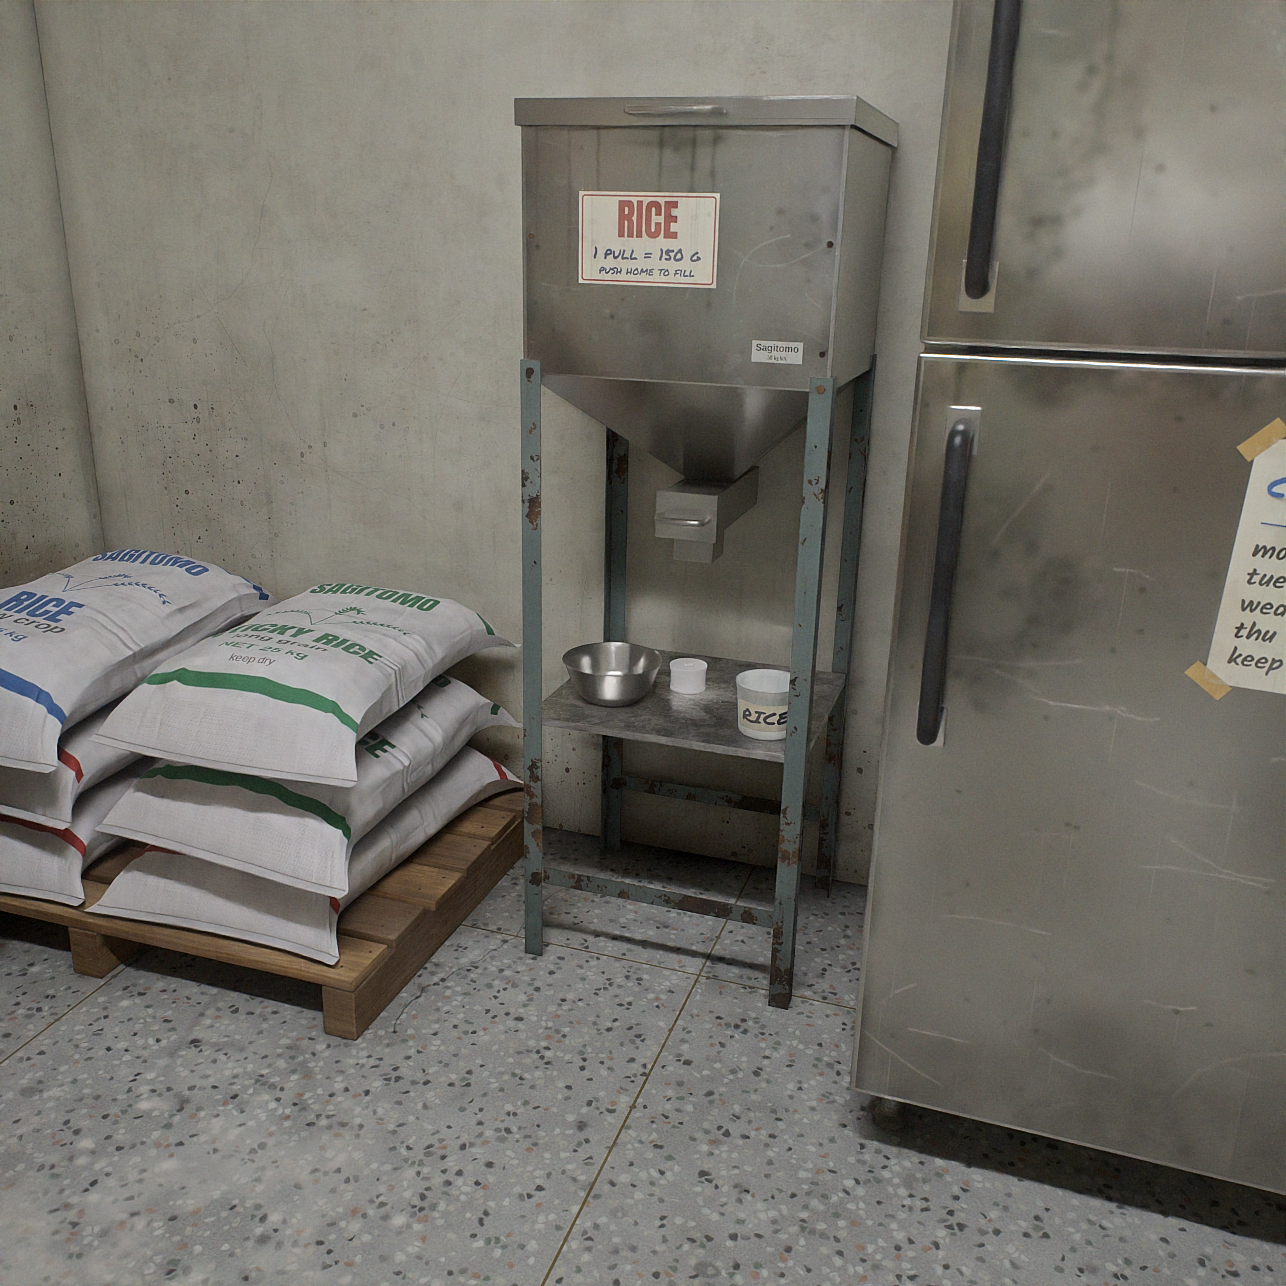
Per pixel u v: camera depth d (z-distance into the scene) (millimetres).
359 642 1992
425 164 2181
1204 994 1398
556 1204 1549
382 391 2344
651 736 1882
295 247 2312
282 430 2442
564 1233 1506
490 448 2307
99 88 2344
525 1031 1878
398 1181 1581
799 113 1540
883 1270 1466
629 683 1945
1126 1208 1572
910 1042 1539
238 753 1792
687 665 2056
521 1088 1754
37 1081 1750
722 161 1594
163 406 2515
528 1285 1432
